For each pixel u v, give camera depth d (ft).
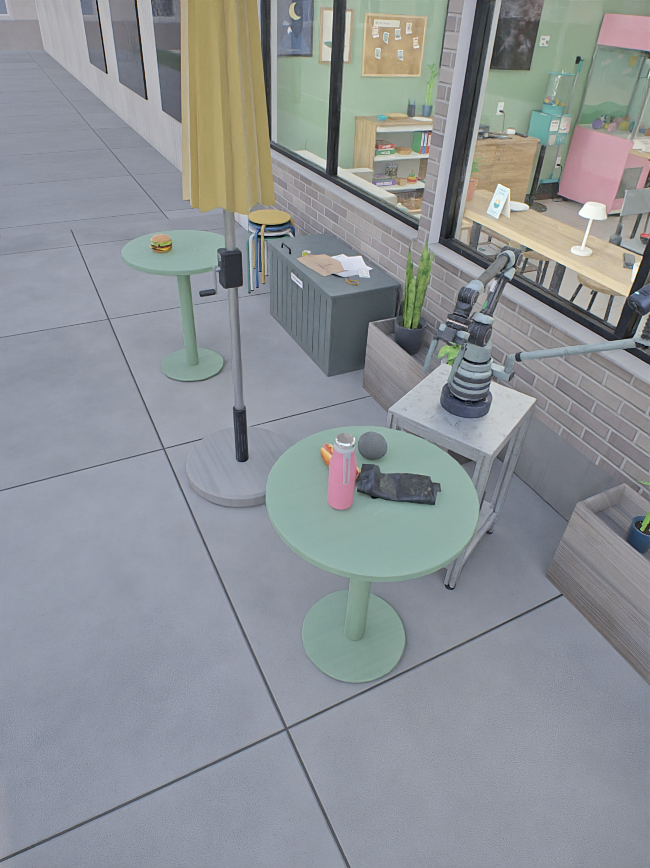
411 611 7.025
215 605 6.949
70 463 8.835
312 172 13.256
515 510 8.518
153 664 6.295
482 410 6.367
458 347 8.844
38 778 5.302
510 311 8.412
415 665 6.453
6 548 7.455
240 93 5.504
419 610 7.042
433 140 8.989
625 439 7.143
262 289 14.279
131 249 9.714
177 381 10.803
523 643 6.740
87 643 6.449
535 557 7.809
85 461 8.890
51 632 6.530
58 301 13.224
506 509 8.525
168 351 11.662
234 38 5.255
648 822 5.254
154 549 7.585
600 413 7.396
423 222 9.740
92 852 4.861
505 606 7.147
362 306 10.596
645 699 6.238
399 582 7.366
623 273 7.686
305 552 4.664
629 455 7.145
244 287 14.322
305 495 5.189
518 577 7.521
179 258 9.490
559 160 21.692
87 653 6.351
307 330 11.508
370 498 5.201
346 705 6.045
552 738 5.860
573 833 5.164
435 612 7.030
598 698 6.228
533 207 21.205
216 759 5.542
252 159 5.989
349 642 6.572
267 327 12.695
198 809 5.183
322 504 5.110
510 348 8.603
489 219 9.269
